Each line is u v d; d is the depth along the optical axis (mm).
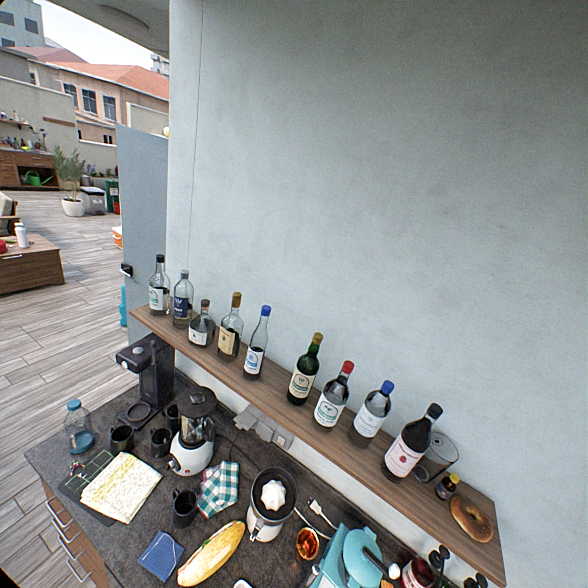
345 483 1132
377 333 855
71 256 3944
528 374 685
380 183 720
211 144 950
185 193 1084
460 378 770
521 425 729
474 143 602
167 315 1198
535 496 769
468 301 701
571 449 690
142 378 1263
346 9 645
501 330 684
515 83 546
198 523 1000
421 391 840
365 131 700
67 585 1357
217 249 1089
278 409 917
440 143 631
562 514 748
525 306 645
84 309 3058
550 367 658
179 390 1460
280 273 970
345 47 667
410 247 731
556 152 546
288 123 793
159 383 1242
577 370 635
